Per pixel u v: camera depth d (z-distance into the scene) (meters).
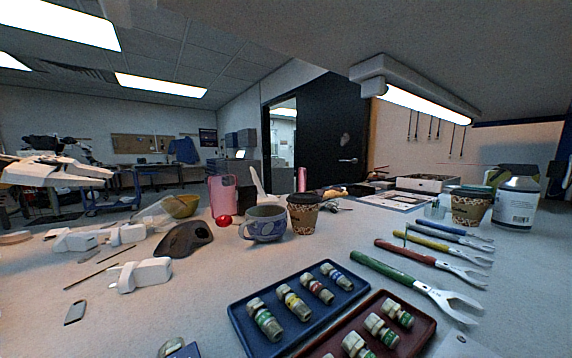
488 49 0.260
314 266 0.297
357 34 0.227
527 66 0.311
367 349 0.175
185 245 0.339
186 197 0.593
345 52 0.267
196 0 0.176
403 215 0.556
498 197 0.460
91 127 3.724
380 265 0.289
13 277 0.280
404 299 0.238
